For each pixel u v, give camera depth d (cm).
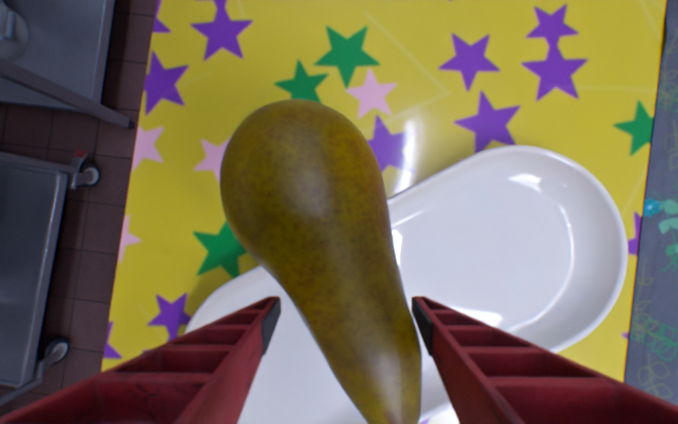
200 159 20.7
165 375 6.2
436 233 19.6
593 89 20.0
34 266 93.7
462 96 20.2
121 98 112.5
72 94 85.5
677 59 19.7
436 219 19.6
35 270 93.7
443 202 19.6
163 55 21.0
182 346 7.5
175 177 20.7
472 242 19.5
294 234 8.7
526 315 19.2
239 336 8.6
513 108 20.1
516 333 19.0
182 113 20.8
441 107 20.3
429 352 9.1
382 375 8.6
